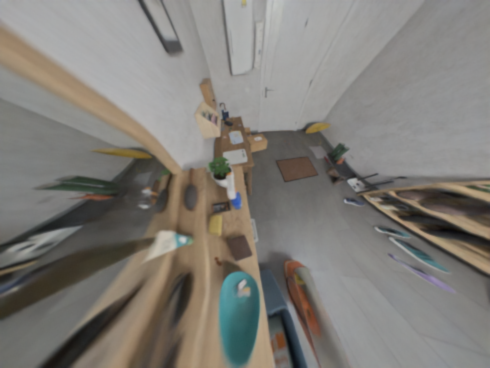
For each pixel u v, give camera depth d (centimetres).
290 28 113.1
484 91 113.0
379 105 143.0
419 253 111.5
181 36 58.9
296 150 208.3
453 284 107.9
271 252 118.9
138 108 22.6
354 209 137.5
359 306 94.8
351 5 118.9
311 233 126.1
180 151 41.2
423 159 125.2
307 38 120.2
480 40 116.9
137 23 31.8
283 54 122.3
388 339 90.8
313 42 123.4
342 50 135.9
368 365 86.1
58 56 17.3
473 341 96.4
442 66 123.1
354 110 161.6
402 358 89.0
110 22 25.2
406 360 88.9
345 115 172.2
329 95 171.6
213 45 110.1
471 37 119.0
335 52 134.8
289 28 112.9
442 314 99.5
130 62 25.1
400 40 141.2
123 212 16.3
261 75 132.8
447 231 119.1
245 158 93.7
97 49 21.0
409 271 108.3
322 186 162.9
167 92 33.3
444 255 116.9
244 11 97.9
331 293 96.1
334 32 124.5
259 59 119.8
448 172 120.0
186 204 30.9
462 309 102.1
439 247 119.8
